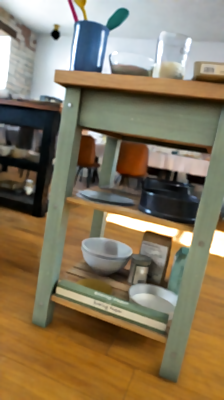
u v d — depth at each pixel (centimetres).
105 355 99.0
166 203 89.9
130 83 83.9
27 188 298.2
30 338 100.6
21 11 555.3
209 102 81.0
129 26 538.5
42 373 86.5
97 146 425.0
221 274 193.2
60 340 102.2
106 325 115.5
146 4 450.0
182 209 89.1
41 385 82.2
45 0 494.2
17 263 157.0
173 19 482.8
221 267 206.9
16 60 621.3
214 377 97.1
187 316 88.1
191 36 535.4
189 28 505.0
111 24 94.5
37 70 674.7
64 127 95.8
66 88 94.1
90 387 84.4
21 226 221.3
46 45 660.3
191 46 556.1
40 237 204.3
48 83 668.3
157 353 104.2
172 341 90.6
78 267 133.9
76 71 89.2
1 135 481.9
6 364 87.5
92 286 115.5
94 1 468.6
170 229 294.2
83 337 105.9
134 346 105.8
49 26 605.0
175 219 89.5
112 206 96.7
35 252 176.2
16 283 135.9
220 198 81.4
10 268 149.8
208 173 81.9
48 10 530.6
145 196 95.4
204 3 419.5
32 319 108.5
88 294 101.5
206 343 115.0
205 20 467.8
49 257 103.1
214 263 213.0
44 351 95.6
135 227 278.0
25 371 86.1
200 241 84.4
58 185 98.8
